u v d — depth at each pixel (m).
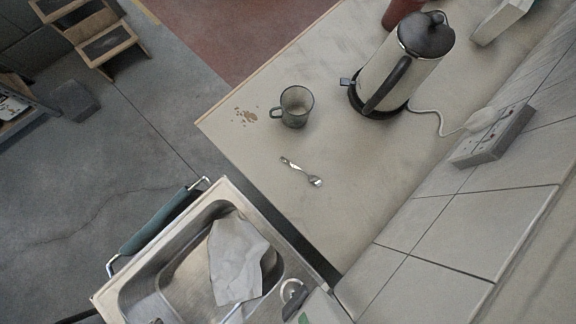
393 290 0.332
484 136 0.414
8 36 1.405
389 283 0.351
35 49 1.545
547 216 0.239
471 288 0.237
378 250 0.461
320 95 0.617
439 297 0.260
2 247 1.340
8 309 1.257
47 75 1.647
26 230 1.367
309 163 0.566
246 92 0.617
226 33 1.761
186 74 1.661
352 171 0.562
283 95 0.527
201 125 0.590
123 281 0.517
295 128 0.585
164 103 1.598
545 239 0.225
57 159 1.484
